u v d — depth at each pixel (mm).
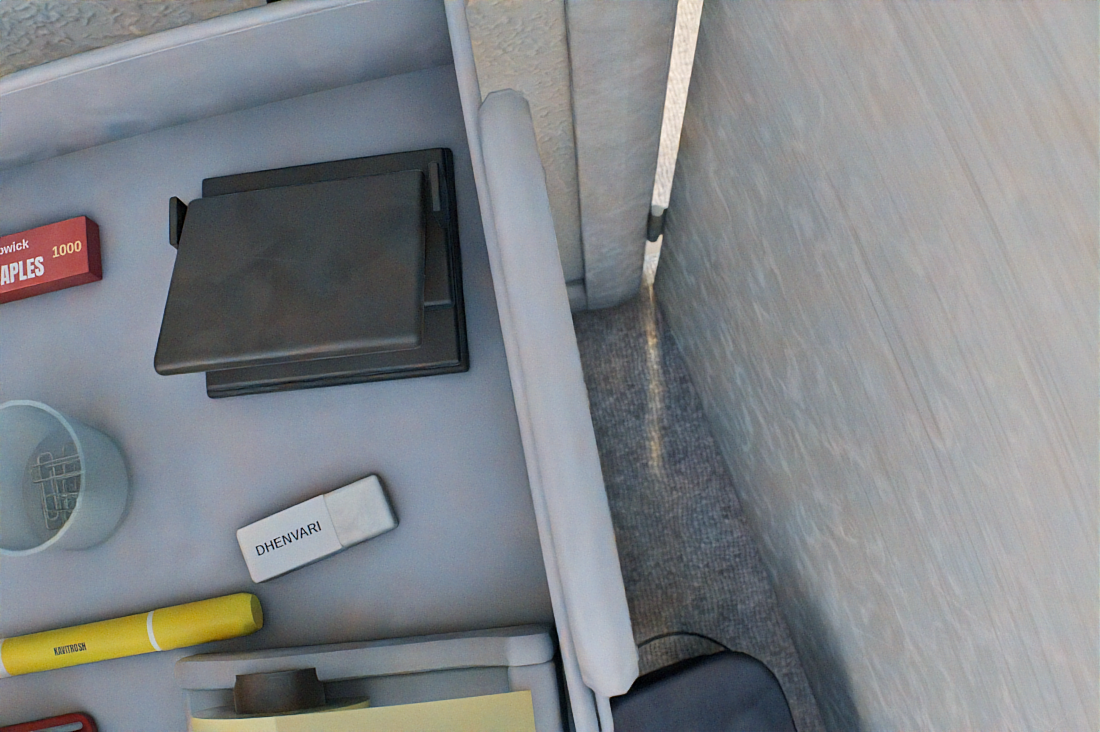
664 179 1167
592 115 646
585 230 868
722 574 1087
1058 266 291
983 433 391
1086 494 320
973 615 472
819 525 742
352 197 400
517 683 358
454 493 425
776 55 466
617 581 295
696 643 1075
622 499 1105
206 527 427
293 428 433
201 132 459
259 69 429
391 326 359
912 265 403
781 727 772
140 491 431
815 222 505
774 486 860
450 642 384
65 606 423
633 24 541
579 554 292
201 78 425
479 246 444
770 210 575
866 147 405
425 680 391
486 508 424
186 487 430
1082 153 256
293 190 406
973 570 453
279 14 393
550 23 557
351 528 413
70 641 404
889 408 496
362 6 399
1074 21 237
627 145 705
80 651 404
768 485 886
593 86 605
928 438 455
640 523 1100
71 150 459
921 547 519
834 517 688
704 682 781
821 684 972
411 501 425
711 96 605
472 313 439
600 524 295
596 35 545
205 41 398
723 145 621
